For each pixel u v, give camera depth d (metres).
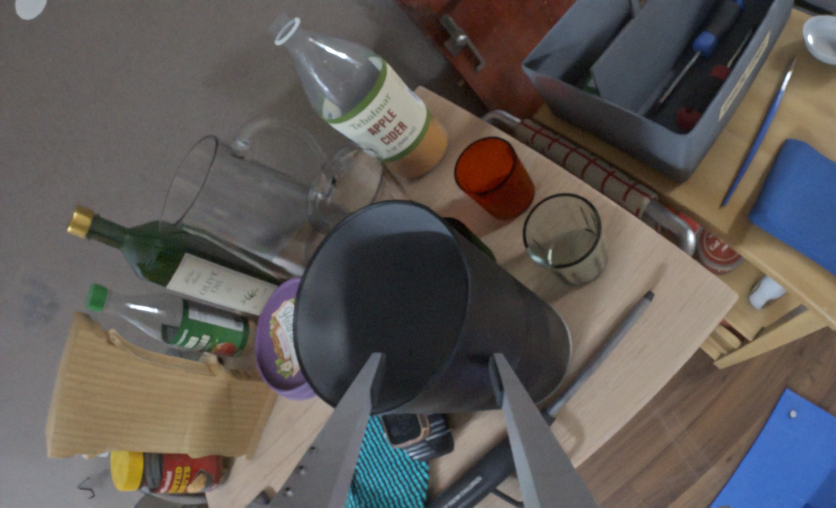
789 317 0.320
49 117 0.347
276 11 0.429
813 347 0.674
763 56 0.303
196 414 0.385
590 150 0.432
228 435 0.421
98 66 0.352
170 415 0.361
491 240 0.376
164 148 0.455
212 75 0.436
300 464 0.095
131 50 0.364
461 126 0.453
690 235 0.326
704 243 0.515
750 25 0.340
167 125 0.440
